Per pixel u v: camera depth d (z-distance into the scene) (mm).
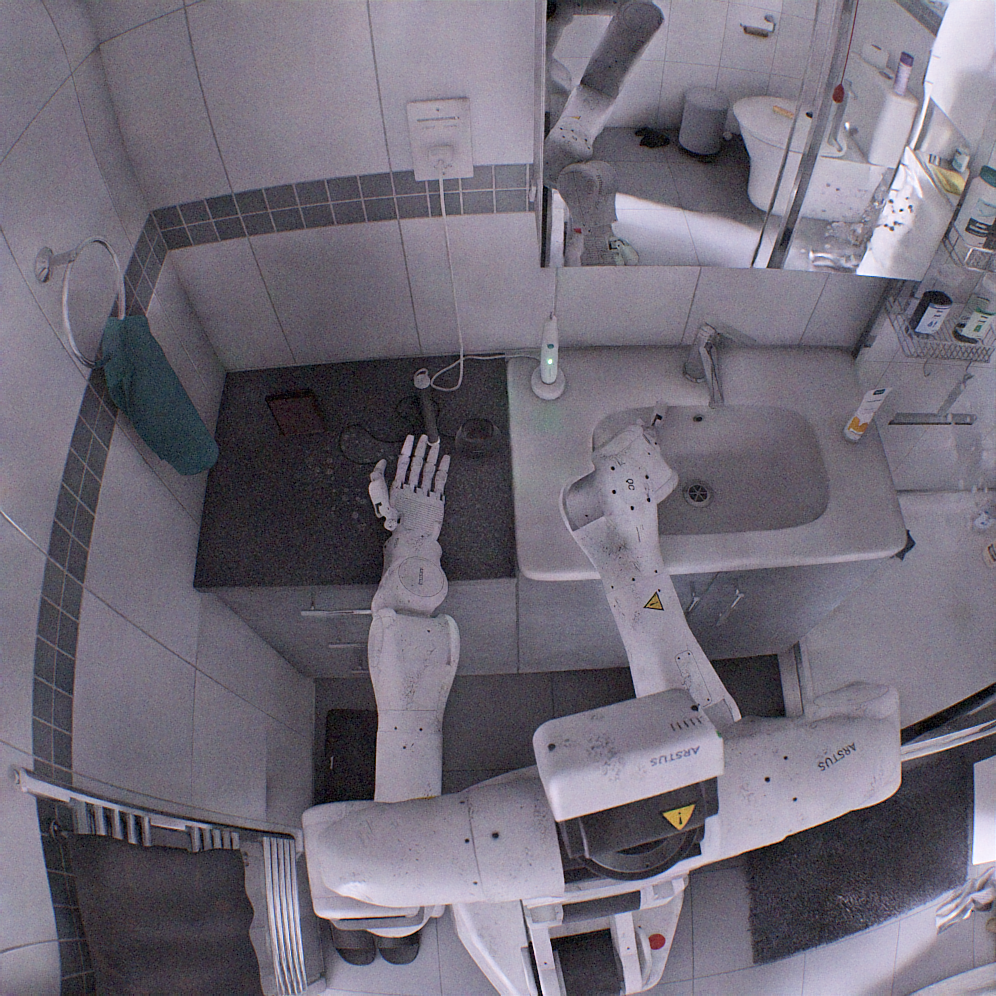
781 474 1430
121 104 795
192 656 1183
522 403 1362
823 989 1502
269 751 1539
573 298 1295
